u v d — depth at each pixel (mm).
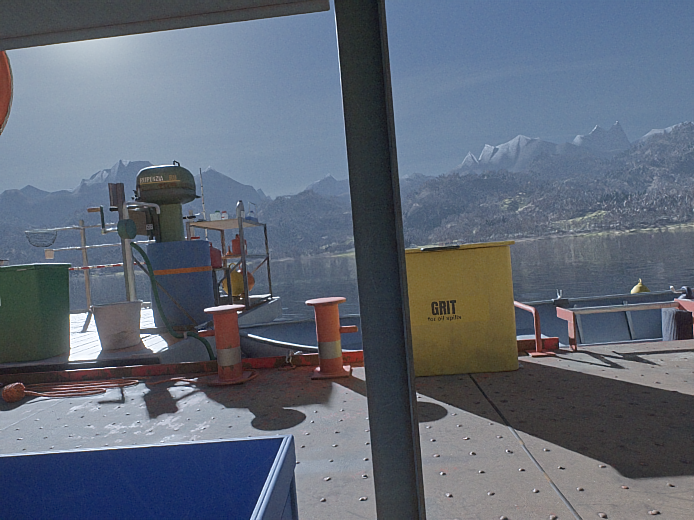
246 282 4277
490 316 1530
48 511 289
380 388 373
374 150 368
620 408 1131
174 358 2528
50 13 354
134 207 3675
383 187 368
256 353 2877
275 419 1259
